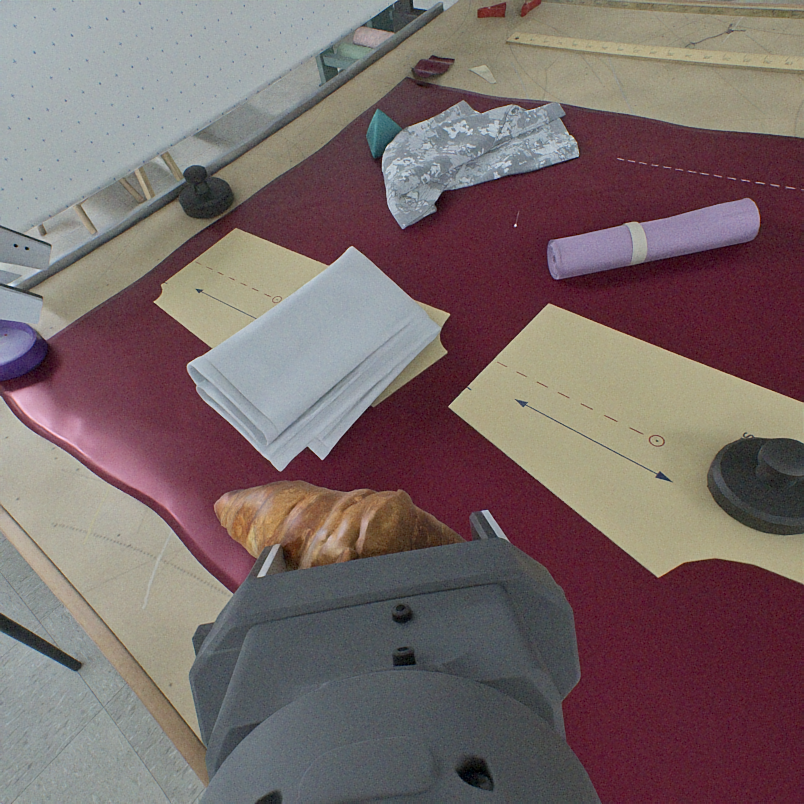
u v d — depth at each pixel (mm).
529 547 460
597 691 394
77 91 759
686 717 380
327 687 115
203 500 535
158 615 475
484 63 991
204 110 889
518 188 763
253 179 883
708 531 447
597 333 585
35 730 1323
